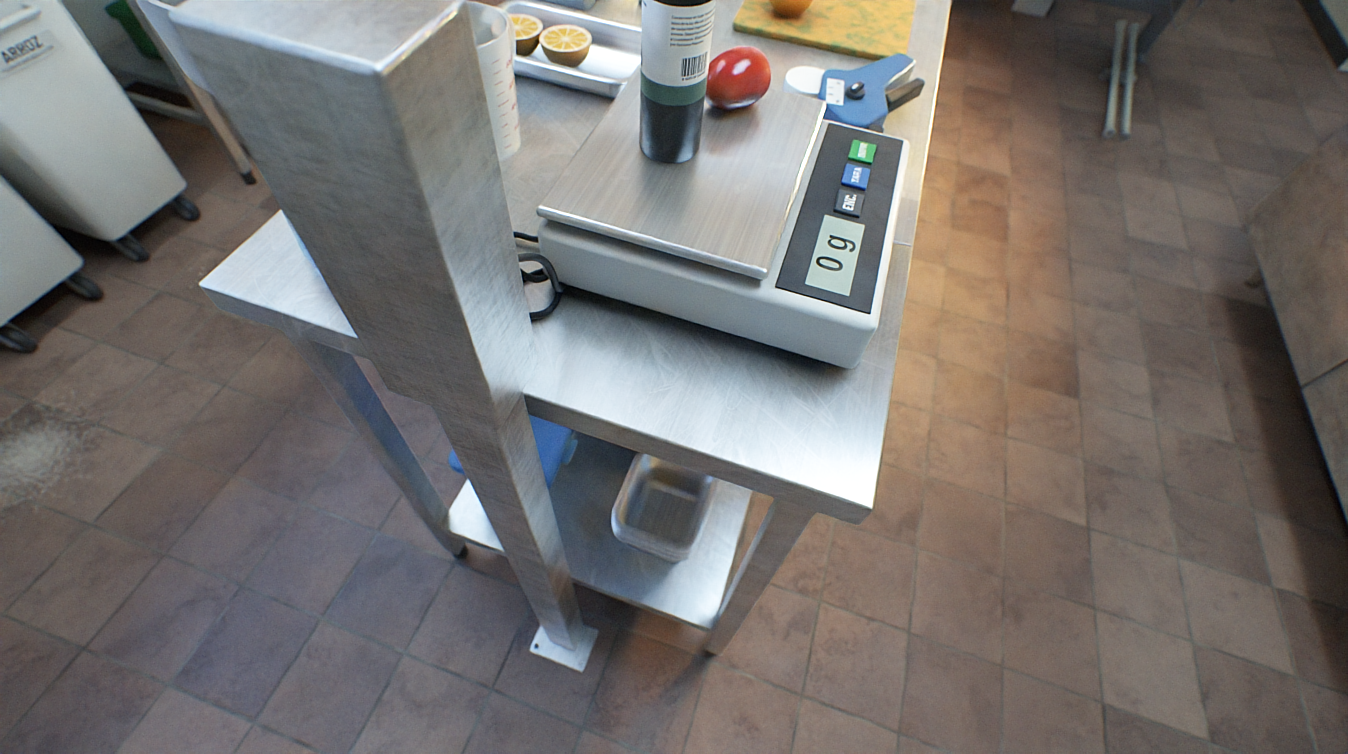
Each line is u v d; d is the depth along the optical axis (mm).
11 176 1574
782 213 569
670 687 1236
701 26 501
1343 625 1389
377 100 243
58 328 1659
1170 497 1550
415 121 261
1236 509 1541
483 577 1341
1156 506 1533
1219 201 2270
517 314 425
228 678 1201
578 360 588
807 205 609
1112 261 2052
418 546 1372
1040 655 1312
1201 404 1725
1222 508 1540
